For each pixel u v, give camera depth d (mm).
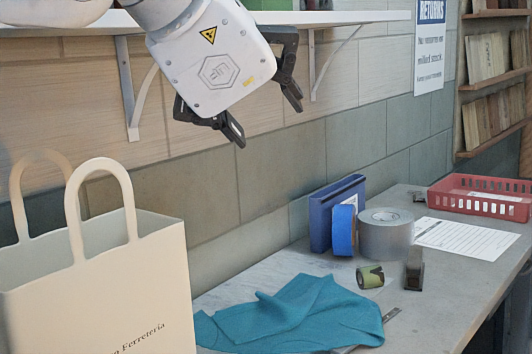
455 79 2317
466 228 1476
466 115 2377
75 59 884
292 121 1393
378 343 949
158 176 1050
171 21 443
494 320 1939
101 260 653
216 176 1184
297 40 511
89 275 642
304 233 1504
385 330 995
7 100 805
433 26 2049
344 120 1610
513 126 2829
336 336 959
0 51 789
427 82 2071
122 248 676
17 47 808
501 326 1930
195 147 1122
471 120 2422
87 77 904
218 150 1179
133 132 986
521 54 2926
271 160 1340
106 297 665
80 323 641
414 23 1921
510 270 1210
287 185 1409
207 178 1161
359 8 1600
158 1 429
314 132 1484
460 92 2352
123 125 972
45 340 607
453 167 2440
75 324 635
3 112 802
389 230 1273
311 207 1338
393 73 1836
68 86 879
